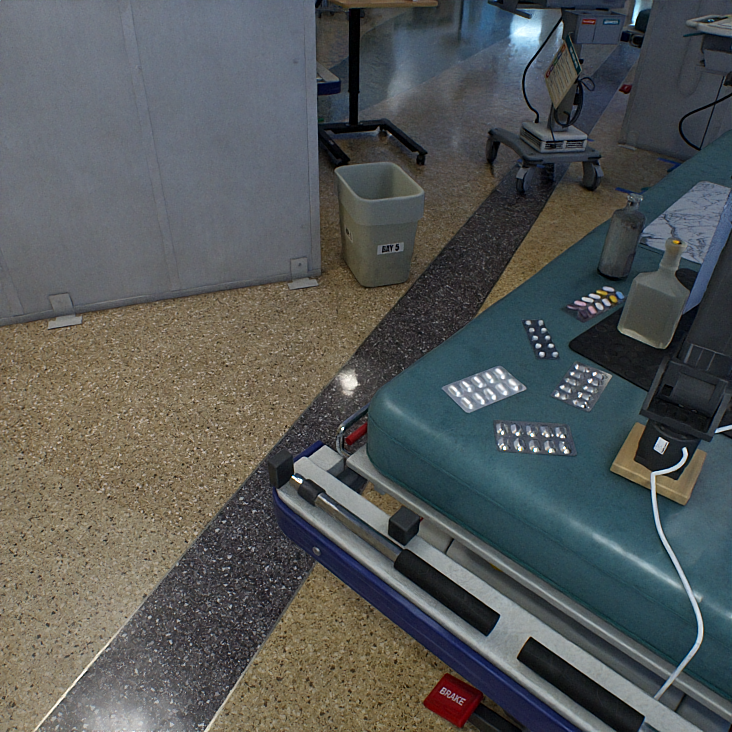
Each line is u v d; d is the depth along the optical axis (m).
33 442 1.748
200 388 1.956
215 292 2.415
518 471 0.722
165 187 2.108
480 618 0.673
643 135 3.923
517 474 0.720
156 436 1.782
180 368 2.034
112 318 2.258
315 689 1.225
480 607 0.681
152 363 2.051
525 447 0.750
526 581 0.753
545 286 1.062
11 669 1.230
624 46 6.959
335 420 1.854
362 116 4.339
